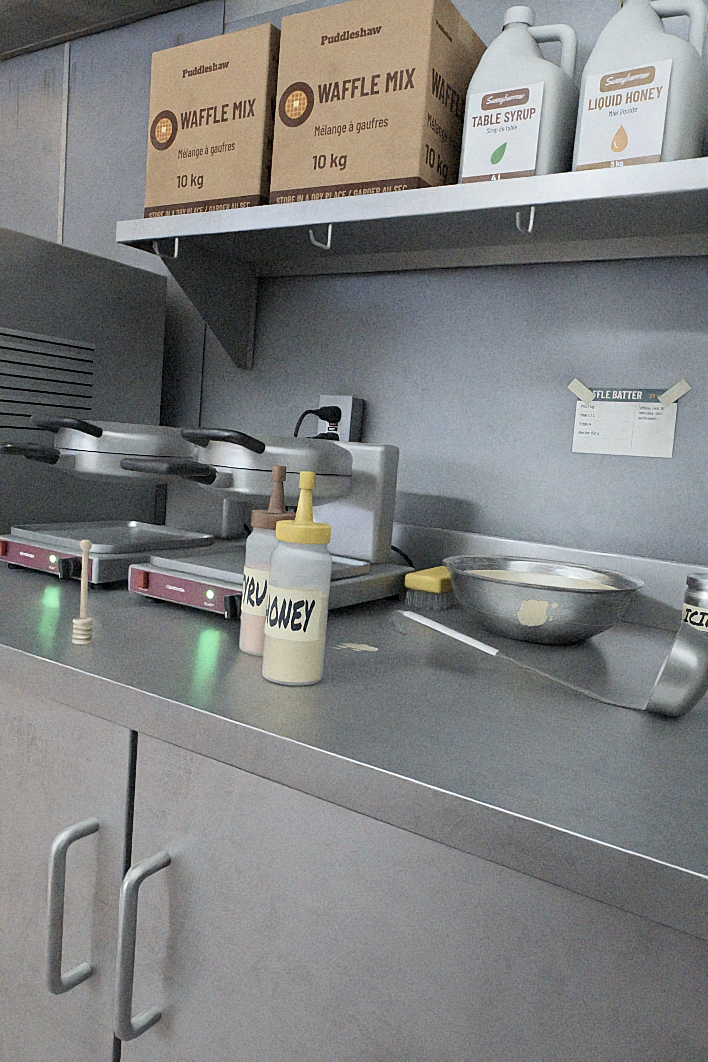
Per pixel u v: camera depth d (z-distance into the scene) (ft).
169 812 2.454
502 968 1.887
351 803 1.996
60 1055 2.808
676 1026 1.681
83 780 2.662
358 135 3.891
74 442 3.903
